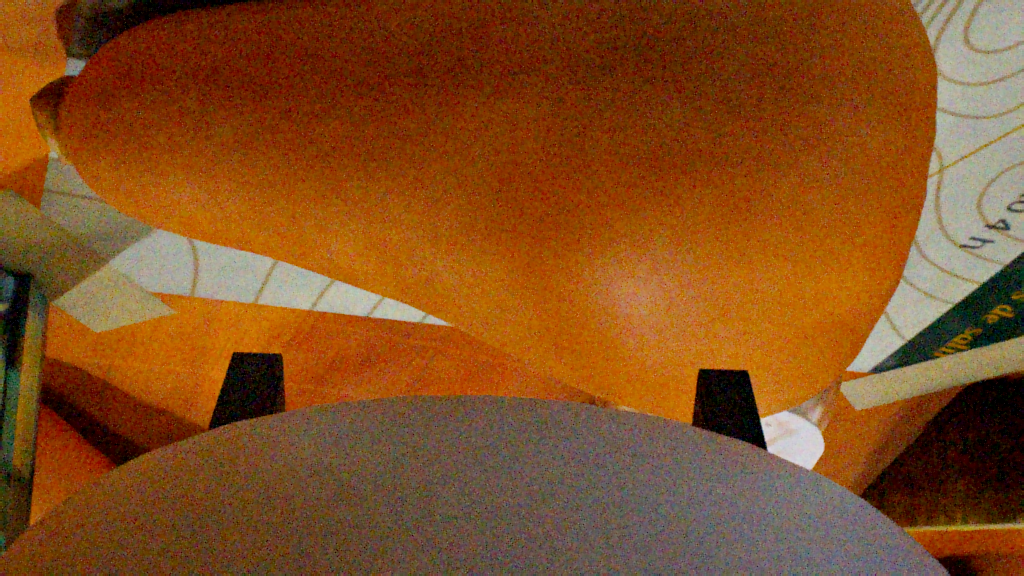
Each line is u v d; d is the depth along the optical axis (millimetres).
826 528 87
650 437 90
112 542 84
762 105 154
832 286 163
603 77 158
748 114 154
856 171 158
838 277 162
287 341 306
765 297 160
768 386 172
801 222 157
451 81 169
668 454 89
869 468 394
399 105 173
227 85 185
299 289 284
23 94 225
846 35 158
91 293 280
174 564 79
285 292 285
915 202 166
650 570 77
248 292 284
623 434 90
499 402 93
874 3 163
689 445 90
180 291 282
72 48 215
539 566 76
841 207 158
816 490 92
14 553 91
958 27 223
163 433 344
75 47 214
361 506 81
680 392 172
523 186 163
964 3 218
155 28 196
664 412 179
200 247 268
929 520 364
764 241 157
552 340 173
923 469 369
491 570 76
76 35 212
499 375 326
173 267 274
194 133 186
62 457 307
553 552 77
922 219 275
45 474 303
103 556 83
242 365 122
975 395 346
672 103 155
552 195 161
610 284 162
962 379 343
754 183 154
